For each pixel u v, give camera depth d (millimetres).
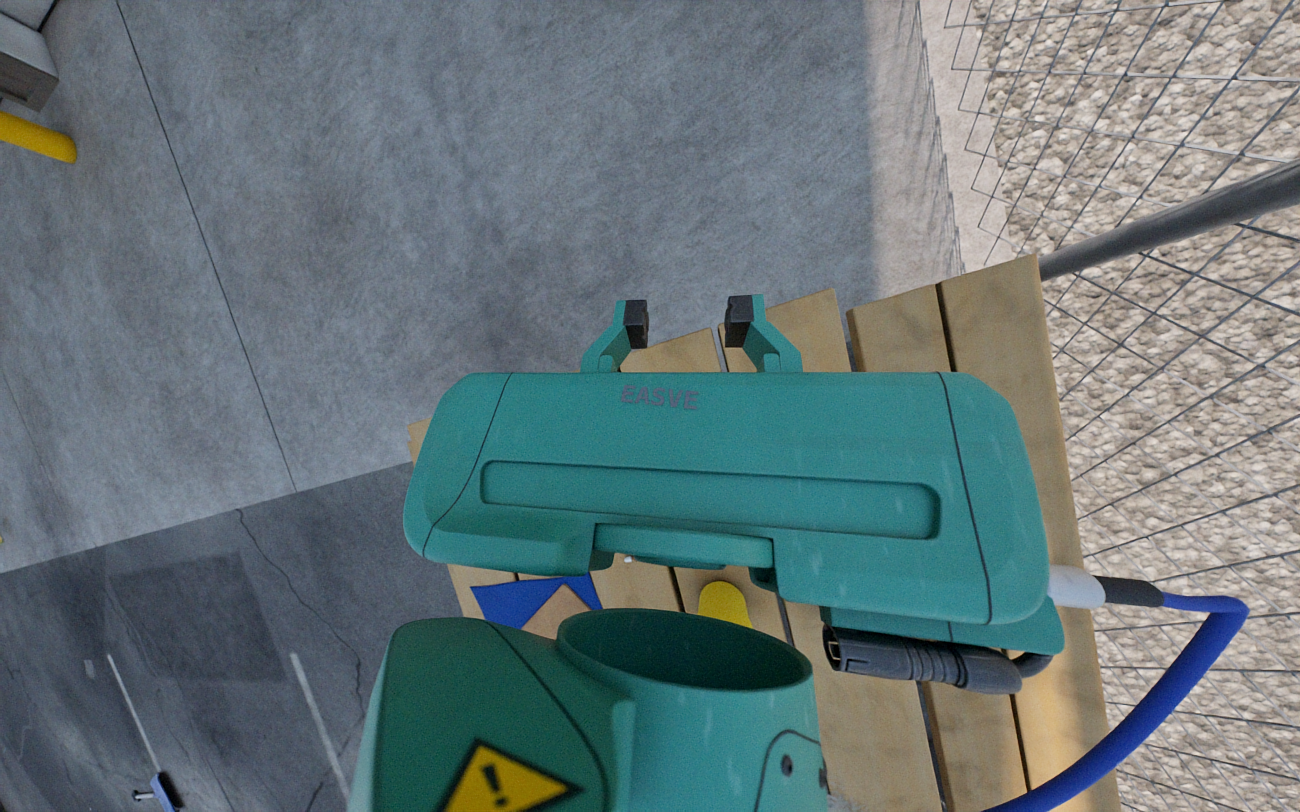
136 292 2019
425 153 1296
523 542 84
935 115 853
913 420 91
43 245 2248
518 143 1182
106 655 3131
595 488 100
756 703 59
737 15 939
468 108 1215
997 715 633
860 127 901
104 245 2037
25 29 1825
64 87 1896
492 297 1314
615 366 131
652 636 123
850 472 88
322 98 1394
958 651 80
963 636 81
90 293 2173
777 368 112
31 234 2270
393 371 1526
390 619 1823
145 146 1774
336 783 2280
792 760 59
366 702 2018
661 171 1062
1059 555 566
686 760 55
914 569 76
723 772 54
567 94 1107
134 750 3329
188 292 1871
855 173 920
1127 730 85
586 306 1207
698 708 58
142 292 2001
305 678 2176
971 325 550
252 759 2594
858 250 946
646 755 56
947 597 74
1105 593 81
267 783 2586
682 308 1111
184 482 2217
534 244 1226
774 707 60
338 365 1622
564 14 1070
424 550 90
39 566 3263
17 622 3756
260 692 2382
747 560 76
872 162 905
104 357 2254
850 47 880
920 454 87
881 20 854
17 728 4515
